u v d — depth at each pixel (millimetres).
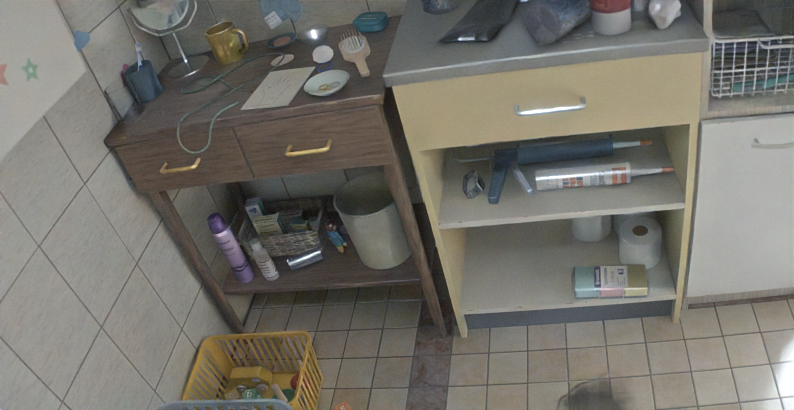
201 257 1660
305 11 1529
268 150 1333
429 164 1425
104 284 1337
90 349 1268
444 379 1635
